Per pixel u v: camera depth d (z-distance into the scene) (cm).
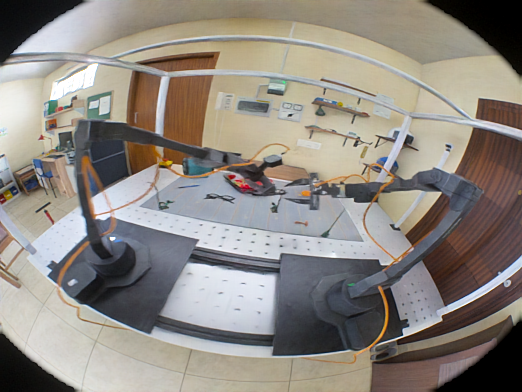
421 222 98.7
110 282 27.6
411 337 42.9
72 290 18.0
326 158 157.9
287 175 137.3
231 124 144.9
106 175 145.2
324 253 57.4
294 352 19.6
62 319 32.2
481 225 43.0
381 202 162.0
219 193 88.0
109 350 30.1
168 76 73.7
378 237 69.9
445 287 50.8
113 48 68.9
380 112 116.9
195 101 136.3
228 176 97.1
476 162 49.6
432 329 33.8
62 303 44.8
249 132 149.0
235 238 59.5
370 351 48.1
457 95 45.1
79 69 80.3
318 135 143.8
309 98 121.3
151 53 87.4
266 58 97.5
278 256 54.0
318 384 26.7
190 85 124.2
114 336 43.2
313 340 22.7
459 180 12.5
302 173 149.2
